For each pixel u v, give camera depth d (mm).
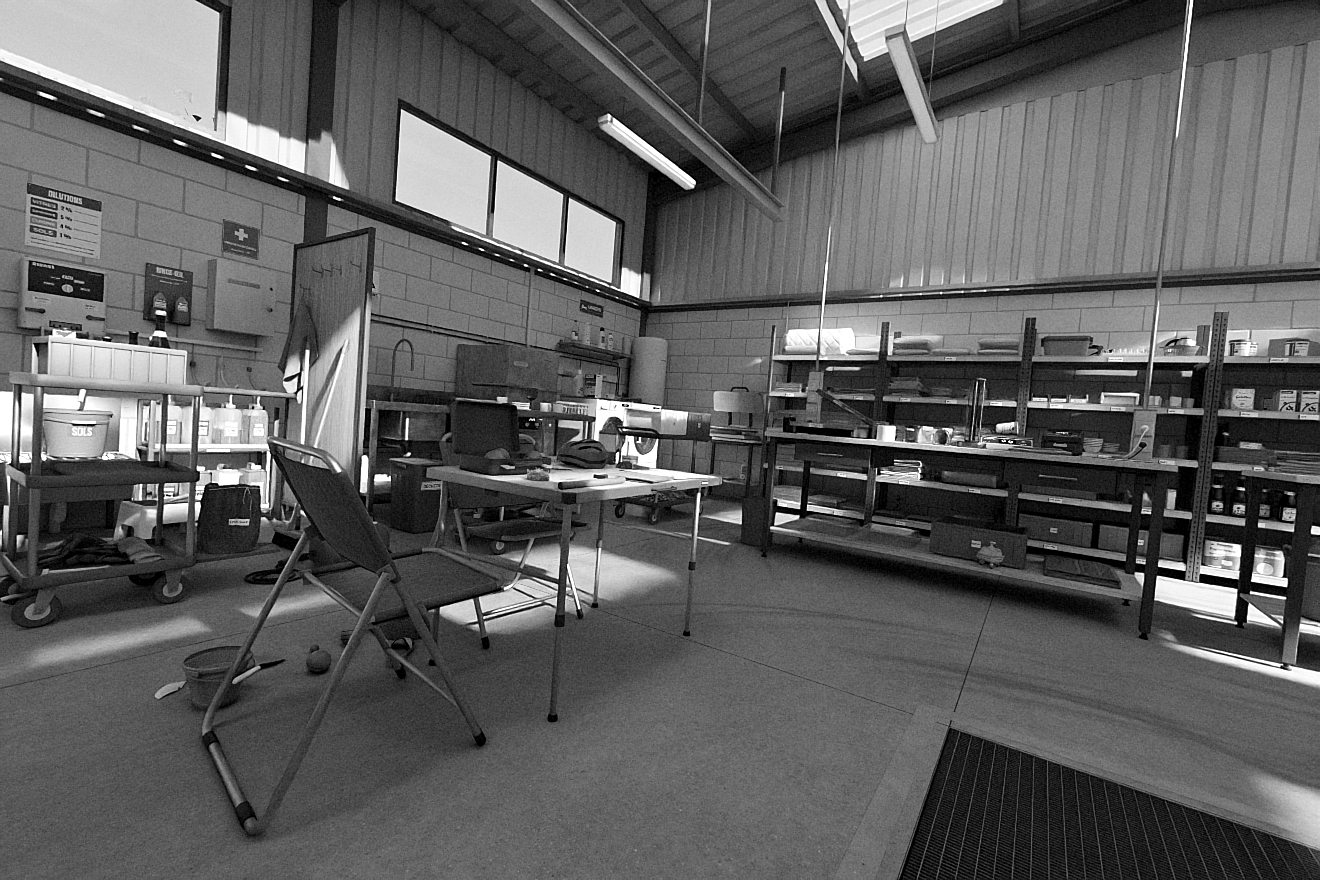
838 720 1841
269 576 2818
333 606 2487
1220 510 4288
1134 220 5071
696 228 7633
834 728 1790
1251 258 4651
